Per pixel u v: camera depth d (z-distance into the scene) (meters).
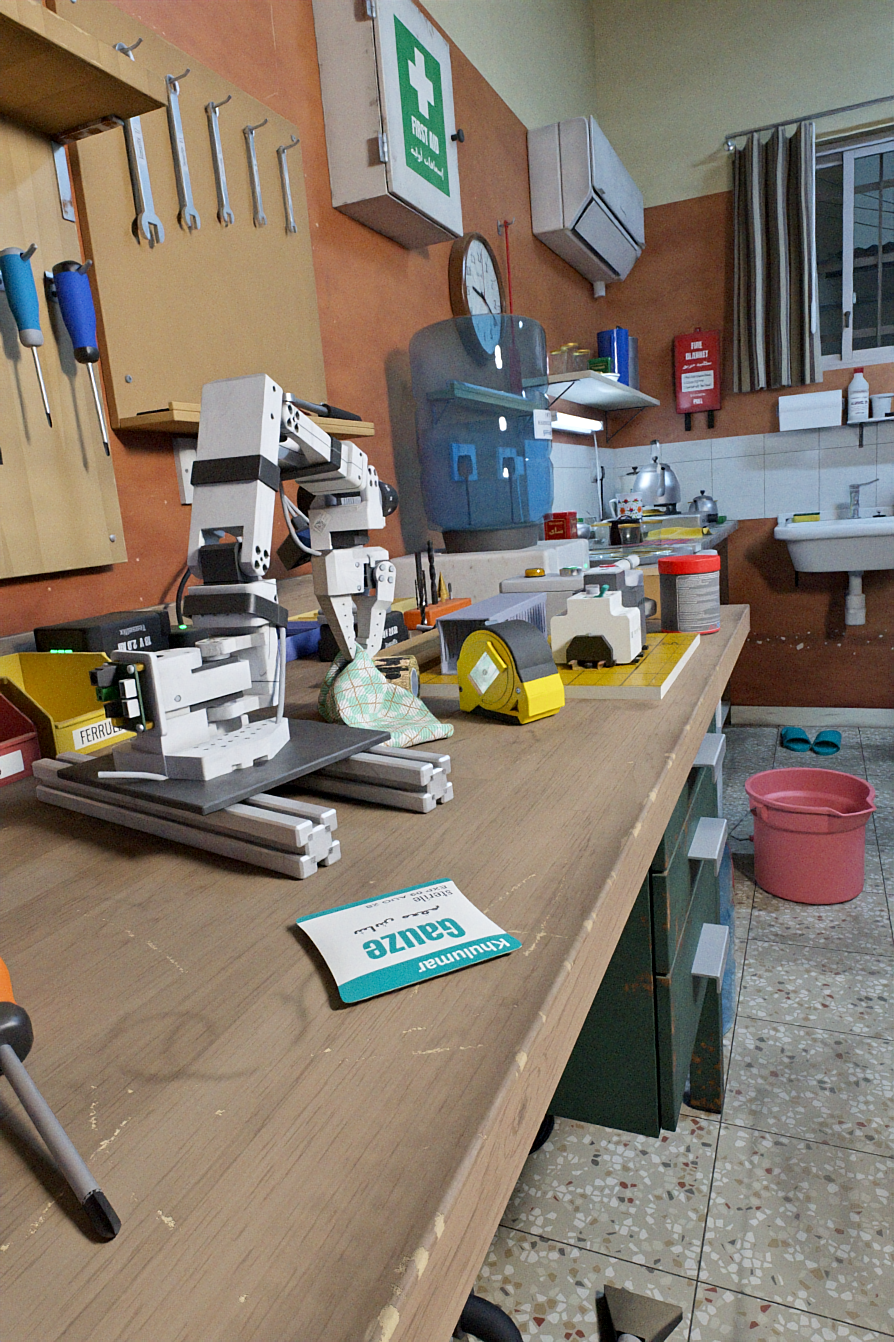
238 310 1.235
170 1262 0.222
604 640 0.850
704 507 3.085
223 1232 0.230
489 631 0.719
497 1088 0.277
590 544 2.548
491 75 2.236
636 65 3.233
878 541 2.883
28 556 0.889
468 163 2.089
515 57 2.414
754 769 3.019
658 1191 1.253
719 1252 1.146
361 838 0.497
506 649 0.707
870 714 3.379
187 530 1.157
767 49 3.059
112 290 1.014
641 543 2.500
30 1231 0.236
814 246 3.022
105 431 0.929
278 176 1.326
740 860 2.312
